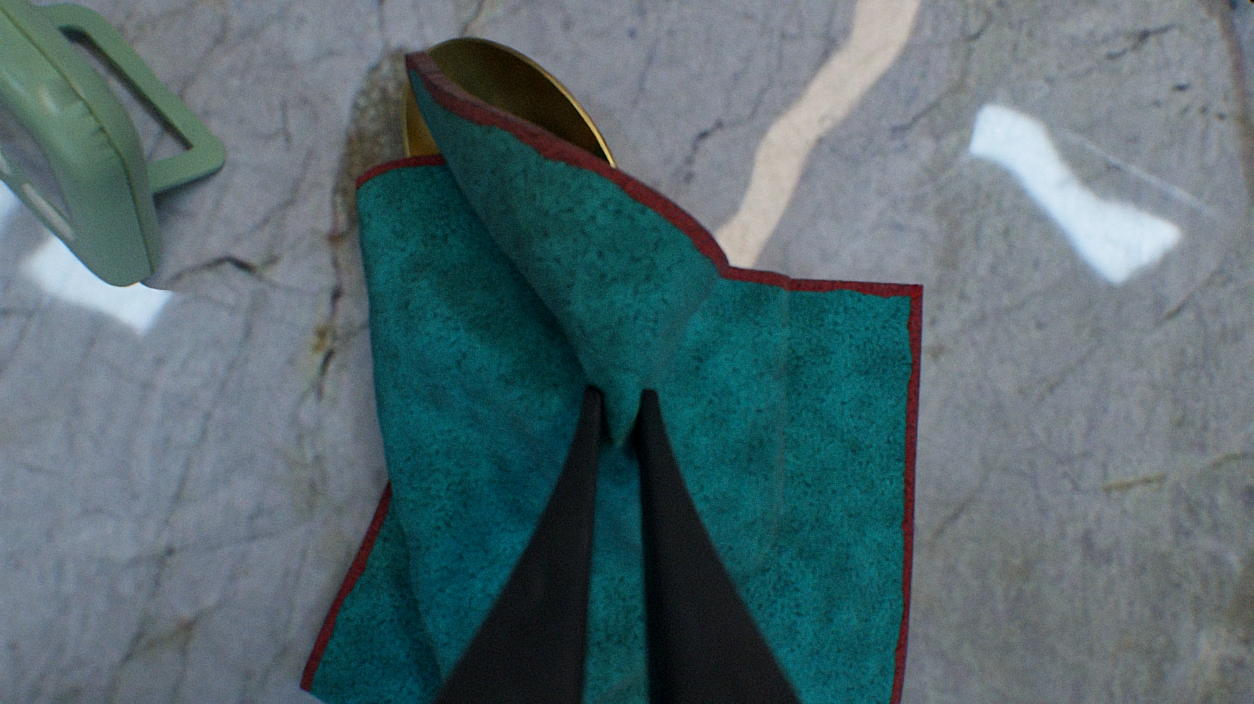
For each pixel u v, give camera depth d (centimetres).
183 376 21.6
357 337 21.8
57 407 21.4
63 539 21.5
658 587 9.7
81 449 21.4
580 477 12.1
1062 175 23.0
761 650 8.5
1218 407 23.5
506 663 8.0
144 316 21.5
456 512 19.9
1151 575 23.5
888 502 22.0
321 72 21.6
